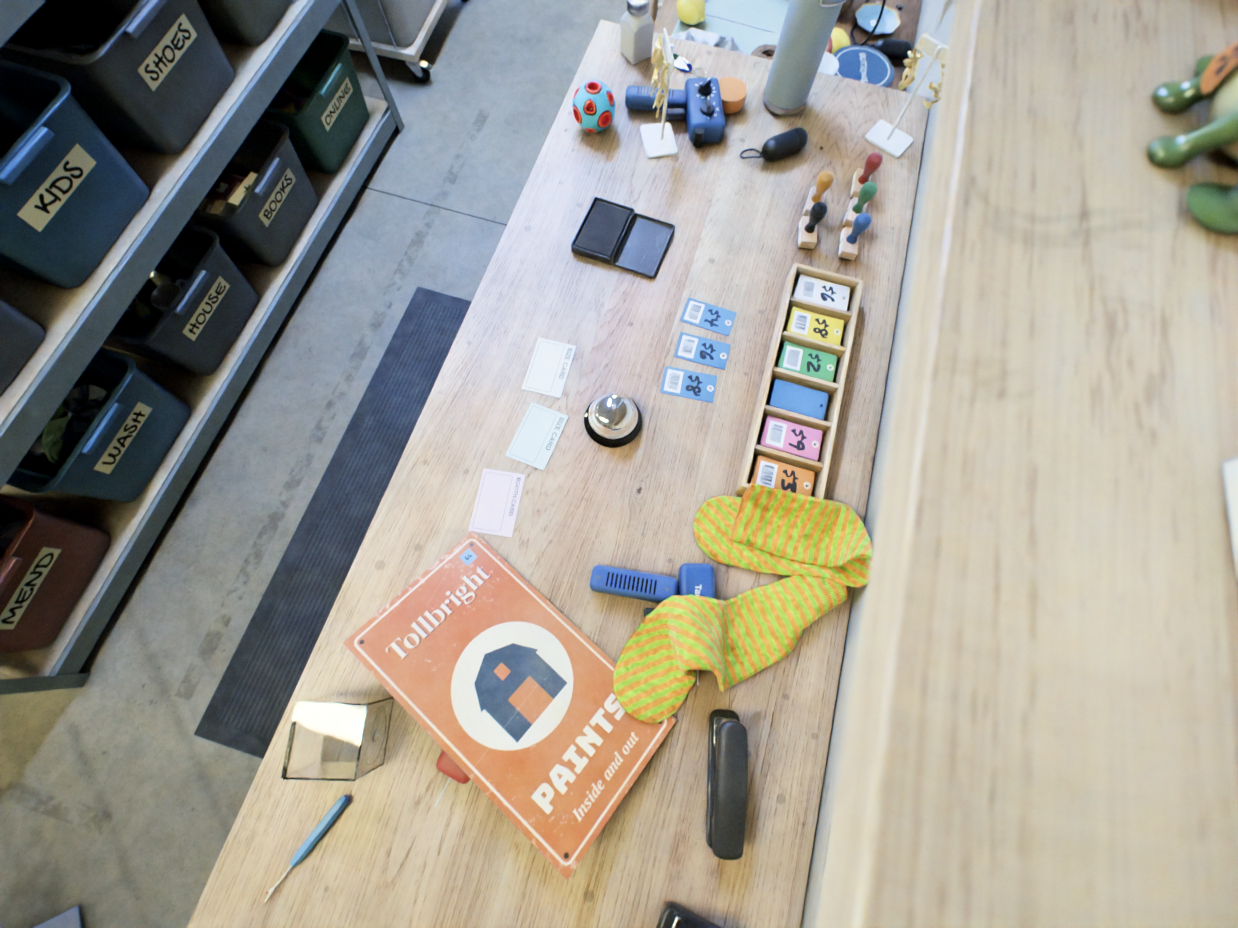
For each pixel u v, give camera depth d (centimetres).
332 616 68.9
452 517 73.3
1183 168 16.8
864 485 76.3
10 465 115.9
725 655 67.8
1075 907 10.6
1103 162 16.8
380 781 63.2
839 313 81.2
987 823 11.1
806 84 92.1
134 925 130.6
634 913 59.9
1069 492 13.4
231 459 167.9
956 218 16.0
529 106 217.5
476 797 63.0
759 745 65.5
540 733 61.9
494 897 60.0
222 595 155.1
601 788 60.4
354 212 198.7
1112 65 18.2
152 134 130.3
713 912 60.1
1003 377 14.3
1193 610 12.5
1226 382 14.5
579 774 60.7
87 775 140.2
